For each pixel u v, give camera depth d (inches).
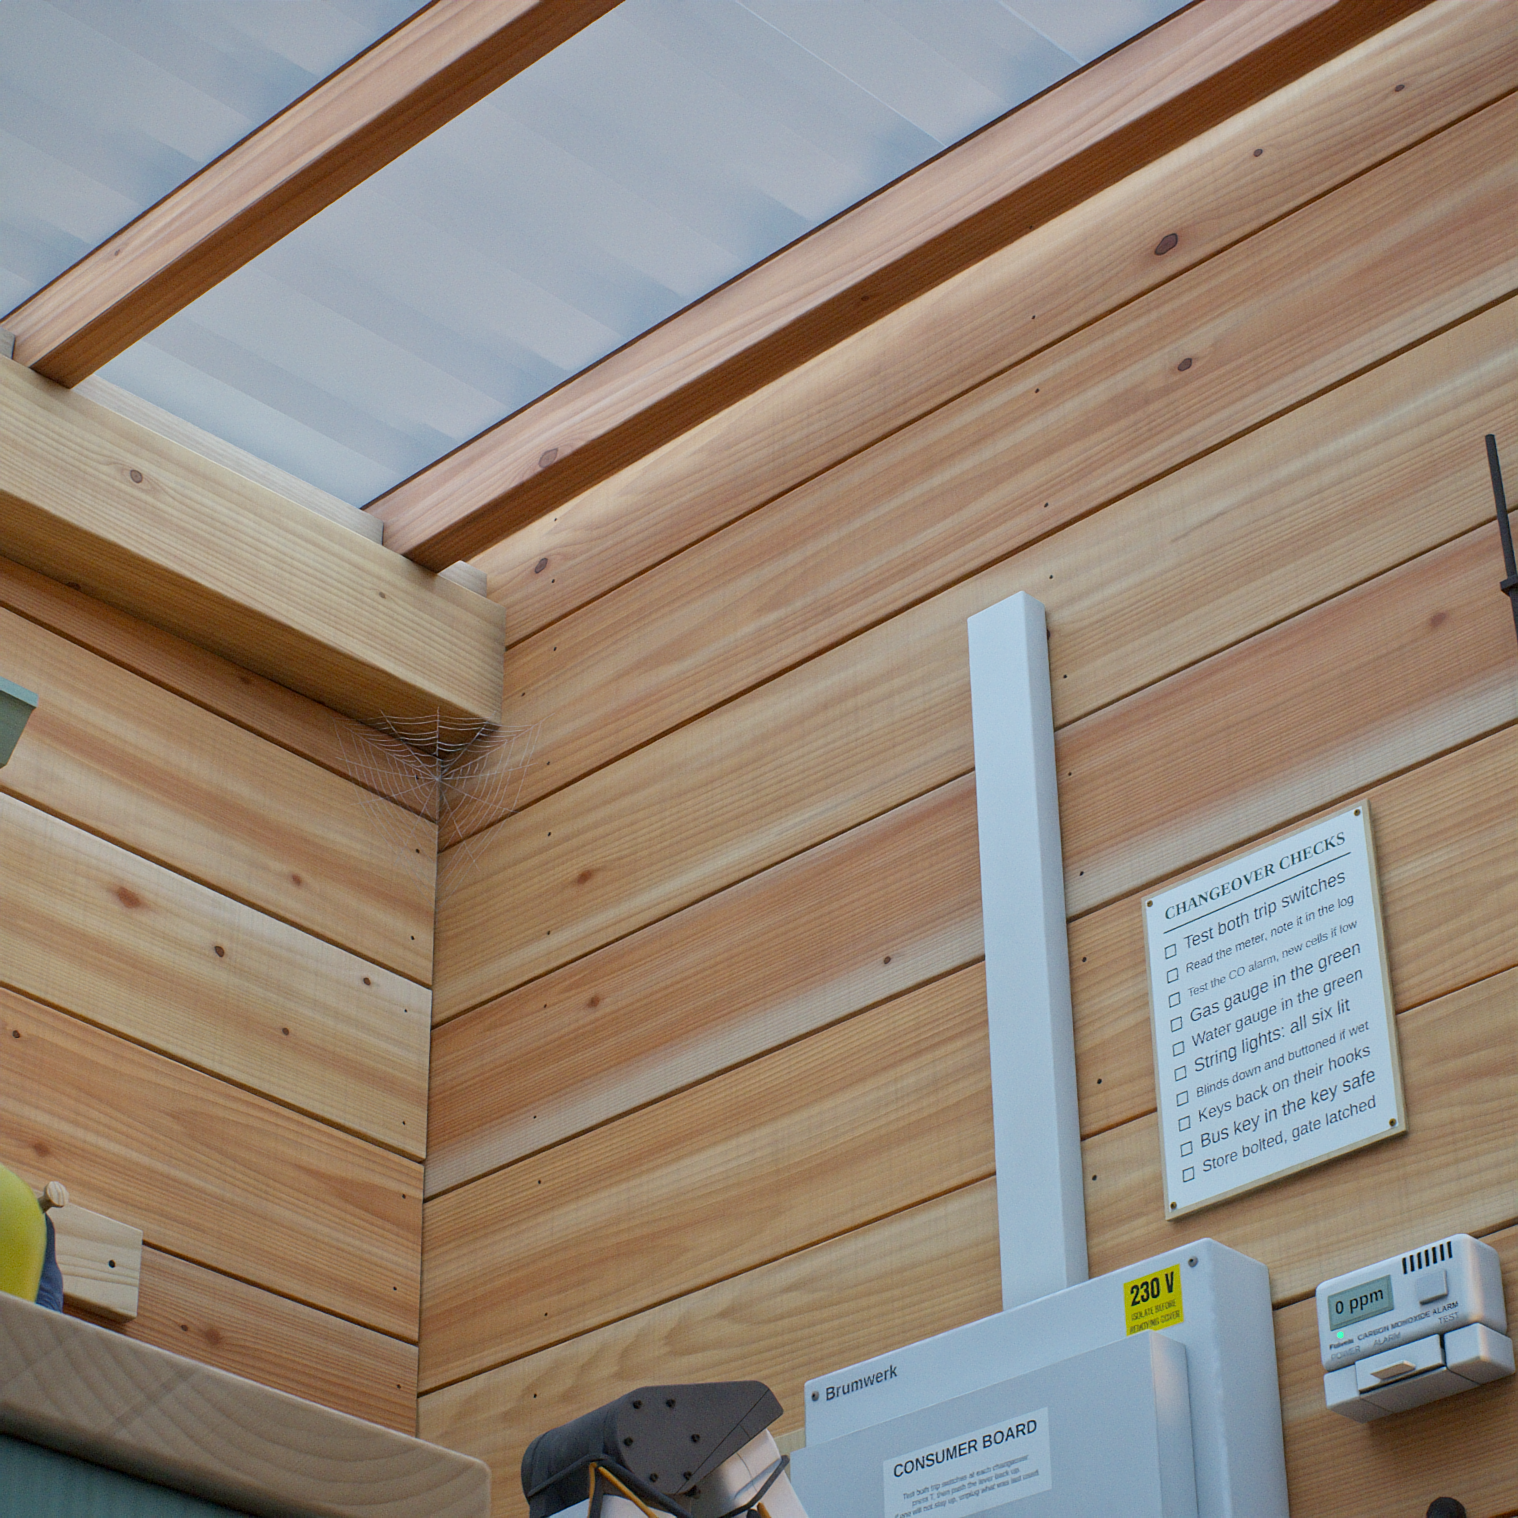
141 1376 30.33
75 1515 29.53
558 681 128.30
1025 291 118.68
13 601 117.14
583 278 122.60
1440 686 98.89
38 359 117.25
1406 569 101.57
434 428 130.52
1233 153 114.08
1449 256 105.23
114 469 118.78
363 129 107.88
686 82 112.45
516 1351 115.16
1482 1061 92.46
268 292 120.71
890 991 109.64
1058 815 107.20
